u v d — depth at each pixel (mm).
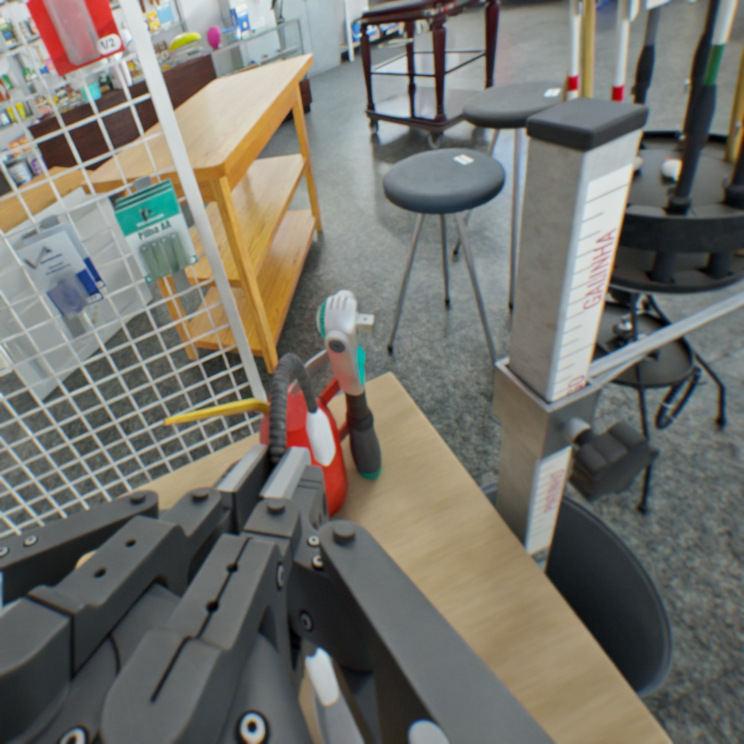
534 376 246
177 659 51
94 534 96
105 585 69
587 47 807
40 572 89
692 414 1018
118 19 5127
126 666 50
